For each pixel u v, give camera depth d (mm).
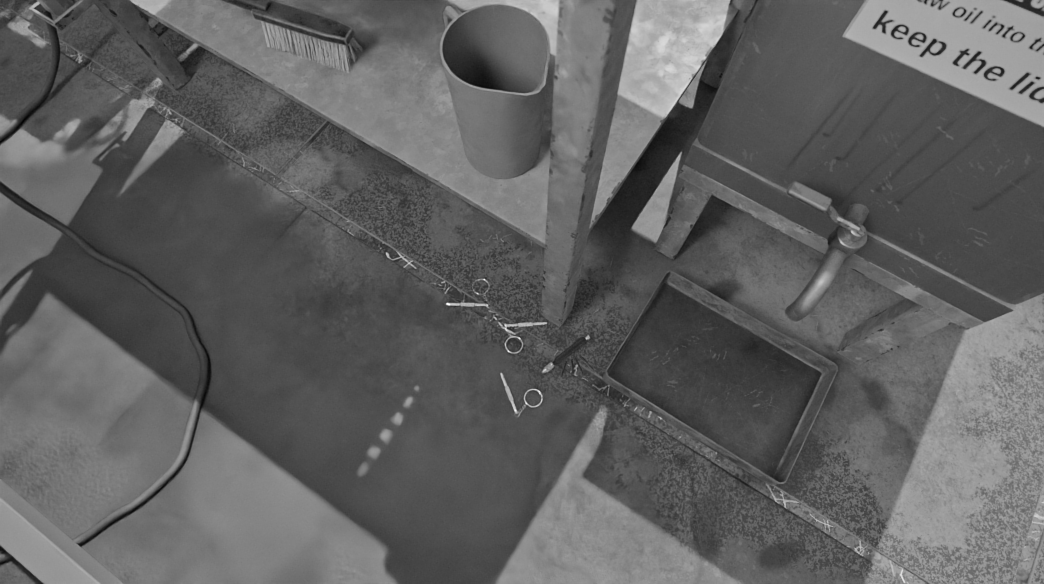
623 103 886
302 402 902
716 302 935
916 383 916
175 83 1100
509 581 816
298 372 919
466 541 832
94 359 926
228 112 1098
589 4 353
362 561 823
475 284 975
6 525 644
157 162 1056
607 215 1021
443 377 919
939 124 506
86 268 982
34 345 934
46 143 1073
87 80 1124
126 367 921
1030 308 961
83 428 888
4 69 1133
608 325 949
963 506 852
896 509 850
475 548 829
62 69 1133
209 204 1025
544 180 838
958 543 834
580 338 930
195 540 832
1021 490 860
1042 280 579
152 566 820
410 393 910
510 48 750
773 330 904
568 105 448
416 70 908
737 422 890
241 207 1023
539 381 917
